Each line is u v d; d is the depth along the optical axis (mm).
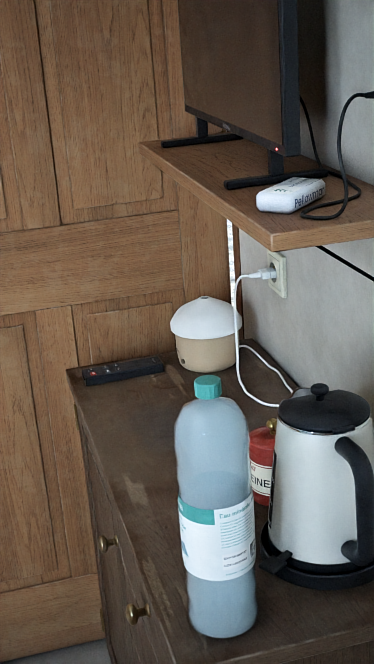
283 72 1228
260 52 1297
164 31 1864
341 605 1139
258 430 1370
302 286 1654
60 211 1935
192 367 1836
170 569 1233
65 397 2072
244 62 1372
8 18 1773
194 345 1810
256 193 1298
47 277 1967
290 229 1107
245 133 1423
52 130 1874
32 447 2094
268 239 1104
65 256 1963
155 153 1652
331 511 1145
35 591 2222
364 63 1271
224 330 1794
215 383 1002
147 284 2033
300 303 1678
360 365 1454
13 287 1955
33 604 2233
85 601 2270
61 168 1905
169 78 1894
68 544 2203
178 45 1876
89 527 2202
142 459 1521
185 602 1165
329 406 1158
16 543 2167
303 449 1134
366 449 1145
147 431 1614
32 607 2236
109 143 1908
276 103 1267
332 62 1374
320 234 1110
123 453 1545
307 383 1710
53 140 1881
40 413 2077
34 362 2032
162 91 1907
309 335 1659
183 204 1993
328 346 1576
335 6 1333
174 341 2100
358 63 1290
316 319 1611
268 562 1164
